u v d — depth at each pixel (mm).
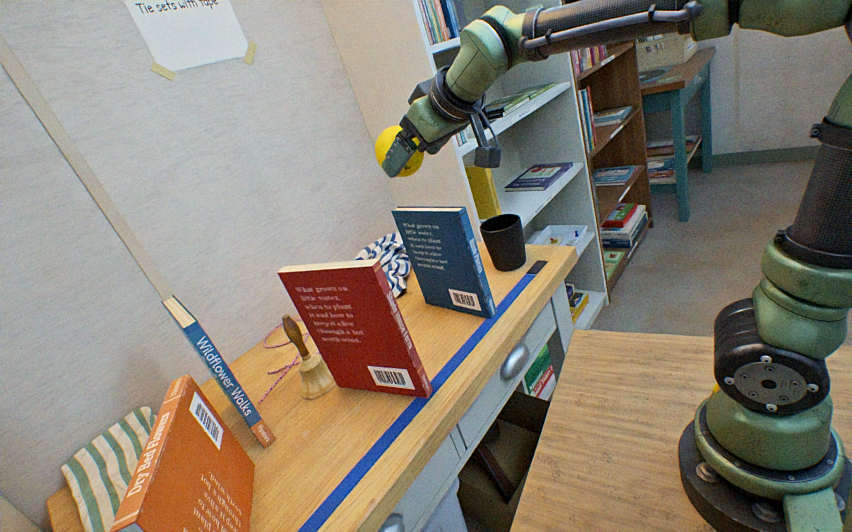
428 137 510
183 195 880
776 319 369
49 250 729
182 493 448
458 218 714
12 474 709
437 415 628
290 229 1066
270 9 996
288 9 1030
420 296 964
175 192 868
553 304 945
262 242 1013
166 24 839
